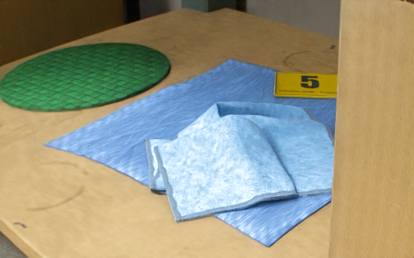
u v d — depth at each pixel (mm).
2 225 506
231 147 526
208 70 738
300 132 589
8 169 564
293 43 812
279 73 718
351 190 348
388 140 316
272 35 837
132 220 497
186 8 946
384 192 333
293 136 587
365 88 311
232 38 828
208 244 473
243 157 522
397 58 290
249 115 578
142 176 545
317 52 785
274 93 671
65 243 474
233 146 526
